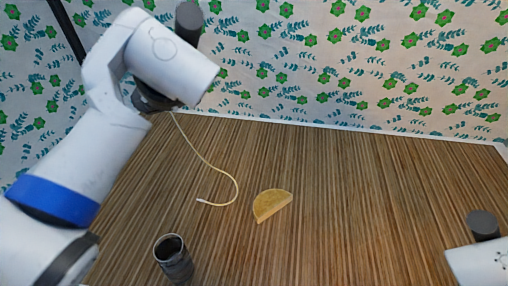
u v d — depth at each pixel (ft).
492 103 2.894
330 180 2.760
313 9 2.542
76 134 0.861
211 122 3.506
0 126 2.541
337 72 2.949
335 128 3.423
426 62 2.708
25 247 0.720
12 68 2.586
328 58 2.855
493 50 2.524
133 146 0.959
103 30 3.080
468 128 3.162
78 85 3.393
